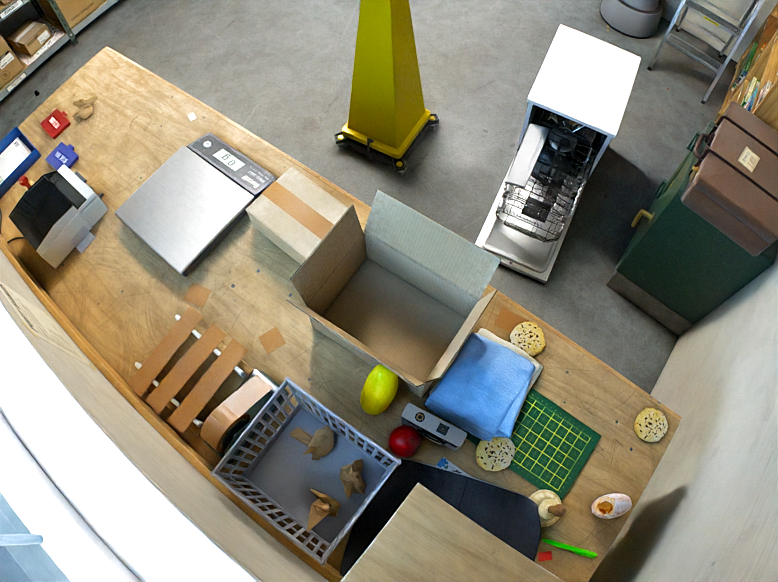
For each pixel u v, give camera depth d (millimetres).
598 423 1146
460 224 2376
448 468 1113
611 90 1851
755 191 1416
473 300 1137
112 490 698
